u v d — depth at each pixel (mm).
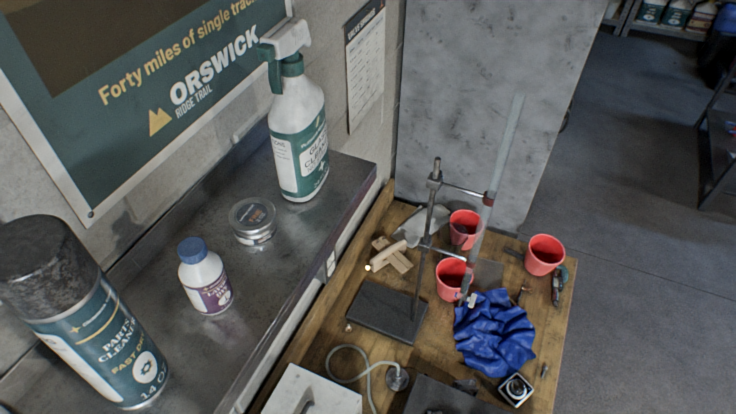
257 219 613
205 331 539
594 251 2579
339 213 666
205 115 625
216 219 658
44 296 329
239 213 620
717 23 3752
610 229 2689
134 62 493
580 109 3502
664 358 2152
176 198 628
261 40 503
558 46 1098
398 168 1597
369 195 1485
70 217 484
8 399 474
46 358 502
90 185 489
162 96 544
